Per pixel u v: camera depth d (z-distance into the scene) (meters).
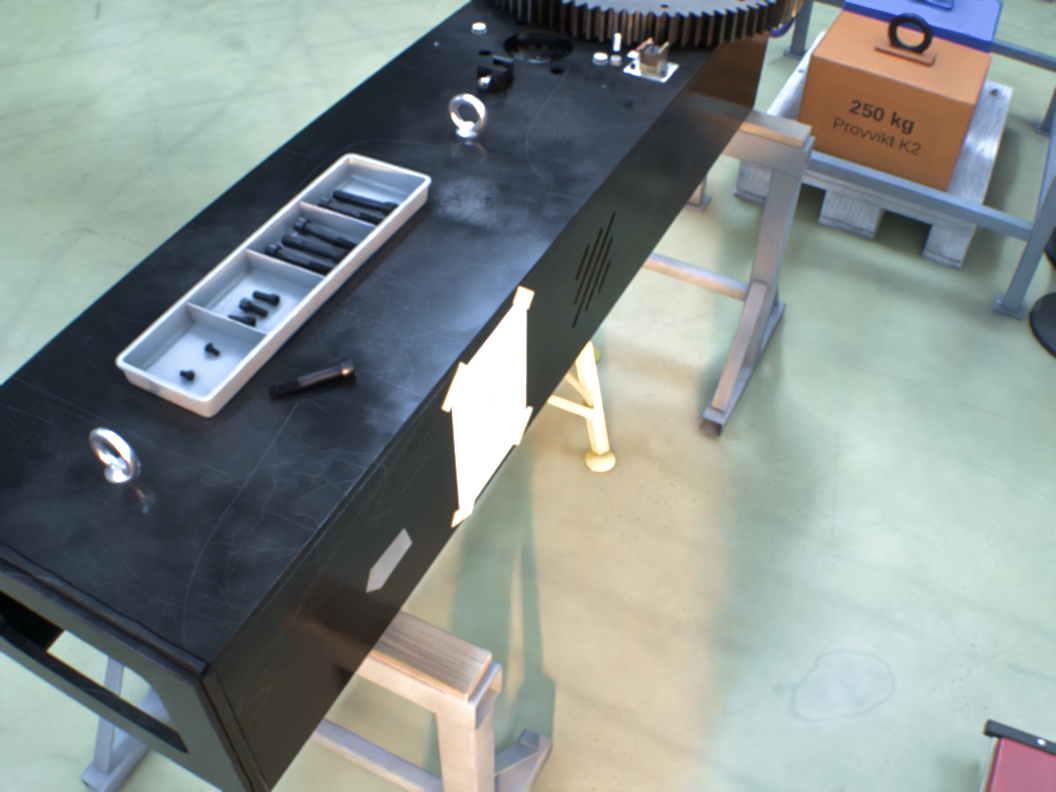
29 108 2.929
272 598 0.819
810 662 1.716
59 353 0.989
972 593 1.808
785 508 1.939
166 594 0.804
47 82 3.036
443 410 1.003
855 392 2.150
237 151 2.741
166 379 0.962
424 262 1.086
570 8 1.404
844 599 1.801
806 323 2.294
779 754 1.602
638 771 1.584
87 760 1.570
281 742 0.933
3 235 2.496
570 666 1.710
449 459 1.066
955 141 2.283
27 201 2.596
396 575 1.048
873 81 2.290
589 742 1.617
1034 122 2.958
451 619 1.769
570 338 1.294
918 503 1.949
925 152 2.341
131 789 1.541
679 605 1.793
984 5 2.580
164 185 2.634
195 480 0.883
